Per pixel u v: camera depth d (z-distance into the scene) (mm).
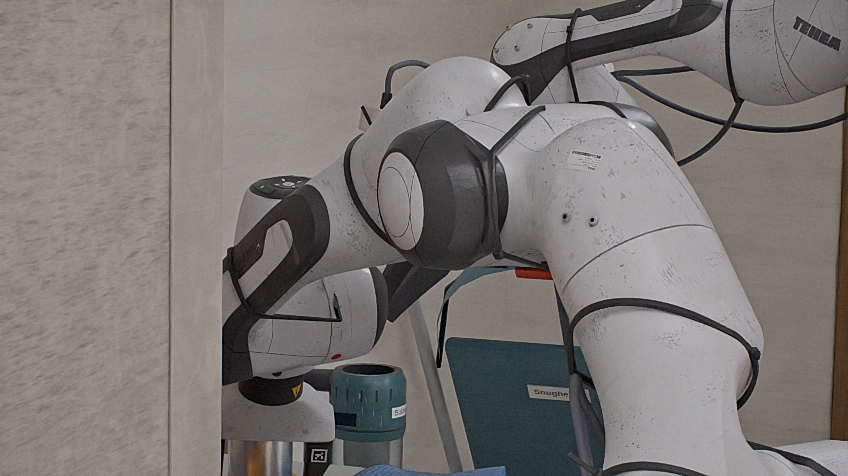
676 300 1317
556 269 1376
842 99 3828
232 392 1971
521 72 2095
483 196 1416
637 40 2037
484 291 3926
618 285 1331
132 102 1203
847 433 3881
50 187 1116
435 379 3445
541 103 2111
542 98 2107
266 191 1859
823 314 3884
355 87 3193
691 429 1265
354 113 3195
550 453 3496
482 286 3912
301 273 1670
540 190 1393
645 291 1323
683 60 2033
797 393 3915
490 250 1425
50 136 1113
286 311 1781
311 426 1980
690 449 1256
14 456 1096
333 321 1789
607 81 2140
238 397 1962
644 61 3930
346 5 3135
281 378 1939
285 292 1695
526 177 1414
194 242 1291
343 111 3149
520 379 3380
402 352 3484
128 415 1222
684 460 1251
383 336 3386
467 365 3389
